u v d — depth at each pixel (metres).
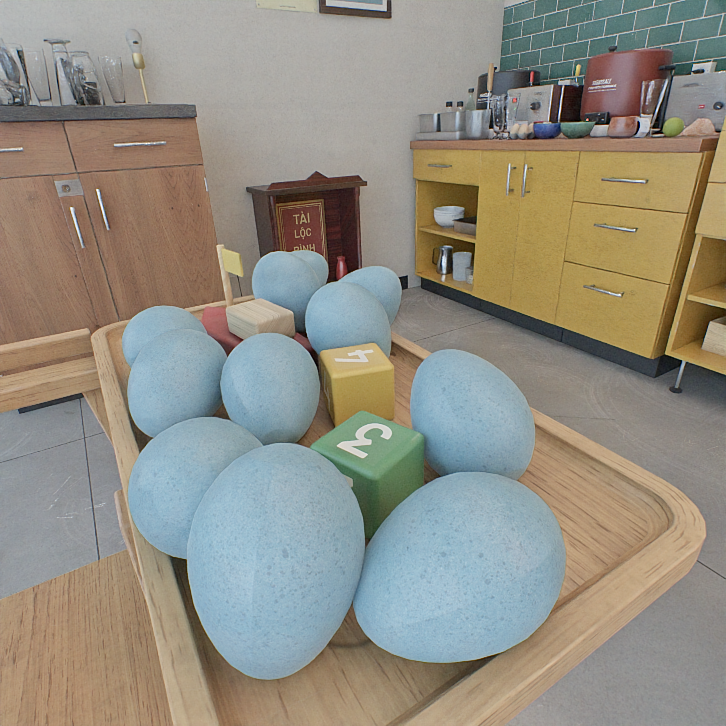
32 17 1.750
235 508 0.140
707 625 0.976
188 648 0.165
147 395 0.267
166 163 1.741
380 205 2.791
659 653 0.929
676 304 1.783
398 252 2.980
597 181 1.830
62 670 0.392
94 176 1.642
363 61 2.435
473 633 0.142
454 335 2.386
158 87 2.025
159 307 0.343
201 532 0.143
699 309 1.747
